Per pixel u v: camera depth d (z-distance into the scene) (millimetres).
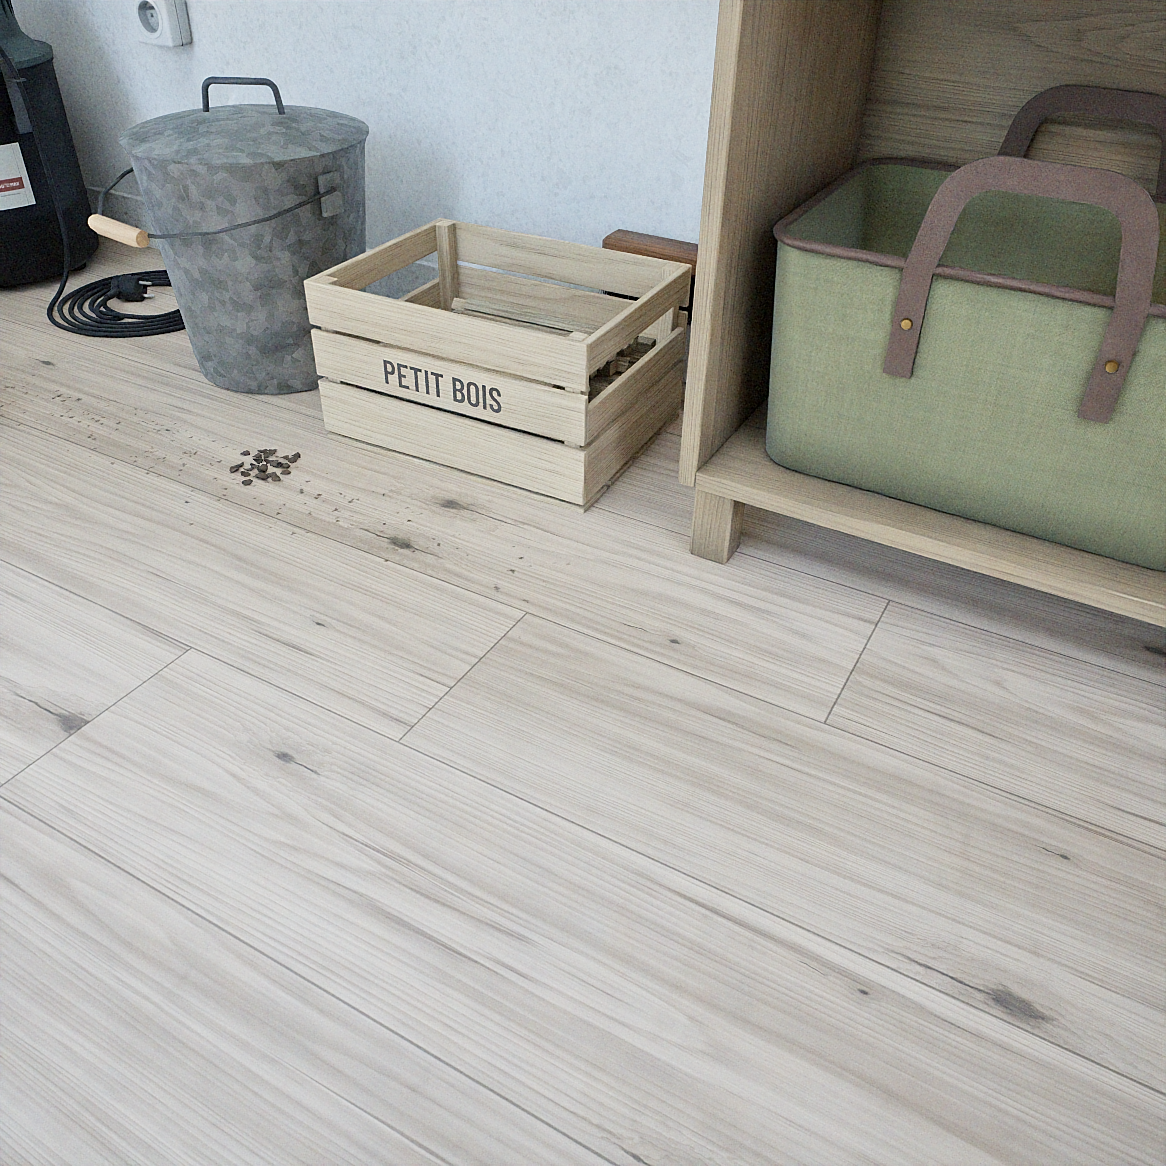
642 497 1101
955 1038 609
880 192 1036
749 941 660
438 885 690
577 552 1014
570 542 1028
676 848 719
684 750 797
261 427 1213
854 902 685
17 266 1517
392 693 843
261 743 794
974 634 921
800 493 906
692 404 898
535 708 832
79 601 935
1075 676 877
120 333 1413
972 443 832
